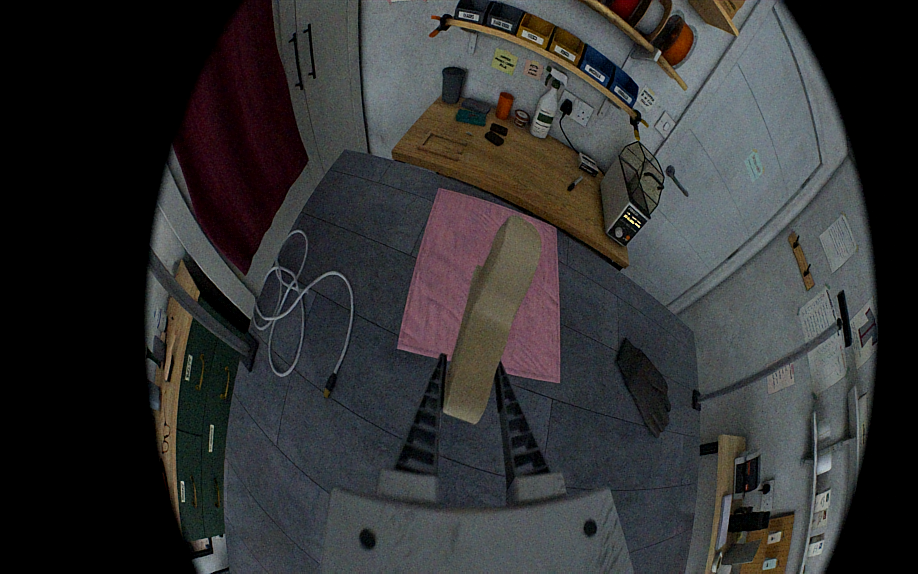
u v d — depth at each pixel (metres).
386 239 0.427
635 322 0.596
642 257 1.239
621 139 0.756
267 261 0.450
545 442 0.410
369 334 0.361
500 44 0.565
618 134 0.744
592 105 0.687
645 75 0.503
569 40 0.489
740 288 0.907
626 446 0.463
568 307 0.524
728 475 0.525
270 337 0.263
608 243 0.709
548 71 0.567
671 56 0.319
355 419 0.309
